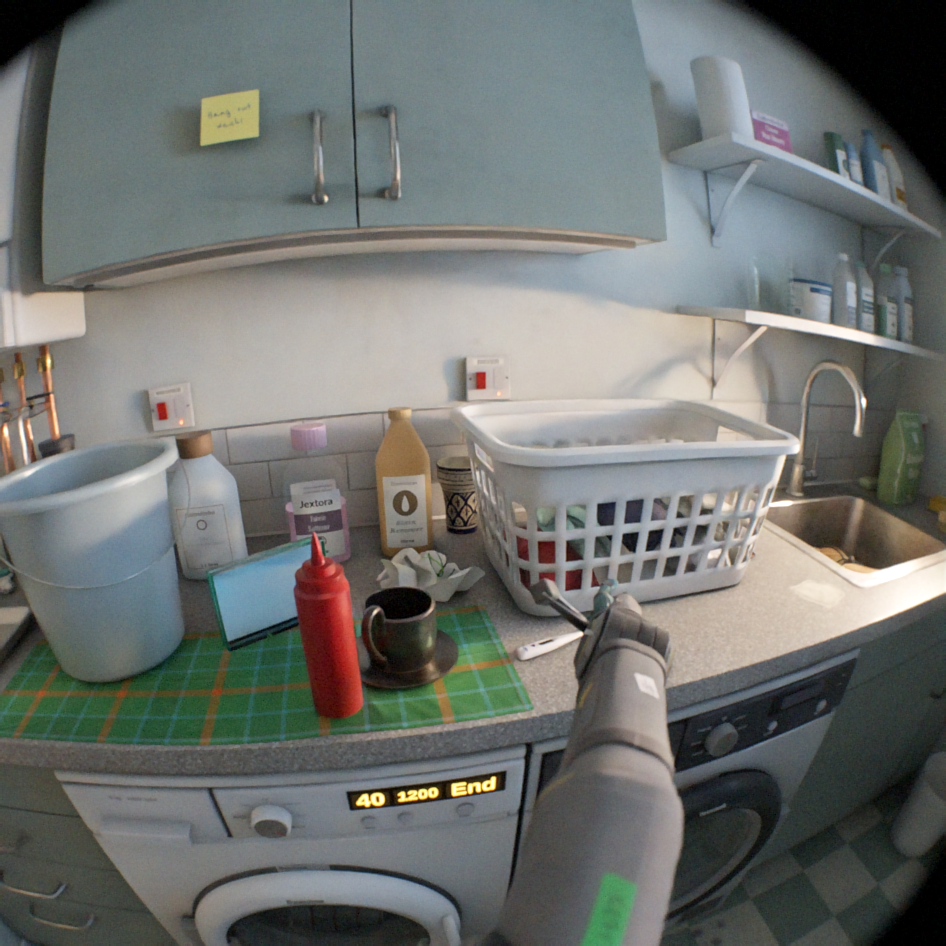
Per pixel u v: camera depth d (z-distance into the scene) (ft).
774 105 2.813
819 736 2.456
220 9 1.534
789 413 3.828
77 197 1.807
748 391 3.737
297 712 1.953
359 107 1.872
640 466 2.163
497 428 3.097
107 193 1.834
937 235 2.576
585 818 0.584
